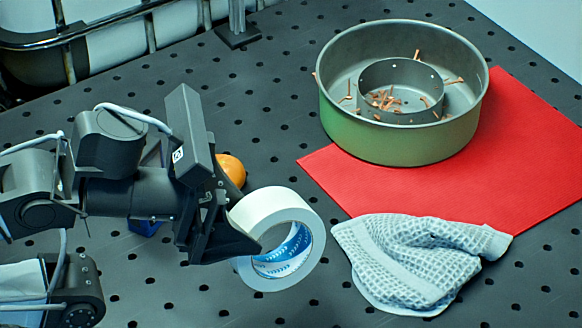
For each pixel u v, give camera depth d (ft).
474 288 4.370
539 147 4.980
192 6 8.541
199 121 3.500
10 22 7.837
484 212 4.671
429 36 5.271
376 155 4.846
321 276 4.425
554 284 4.381
